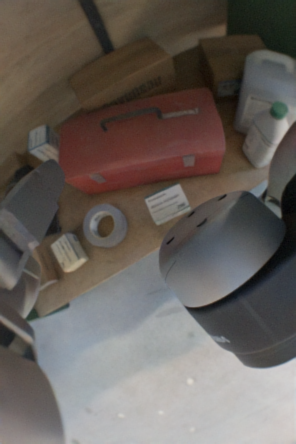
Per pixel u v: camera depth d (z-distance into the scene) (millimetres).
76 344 817
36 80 603
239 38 531
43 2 363
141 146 479
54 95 706
